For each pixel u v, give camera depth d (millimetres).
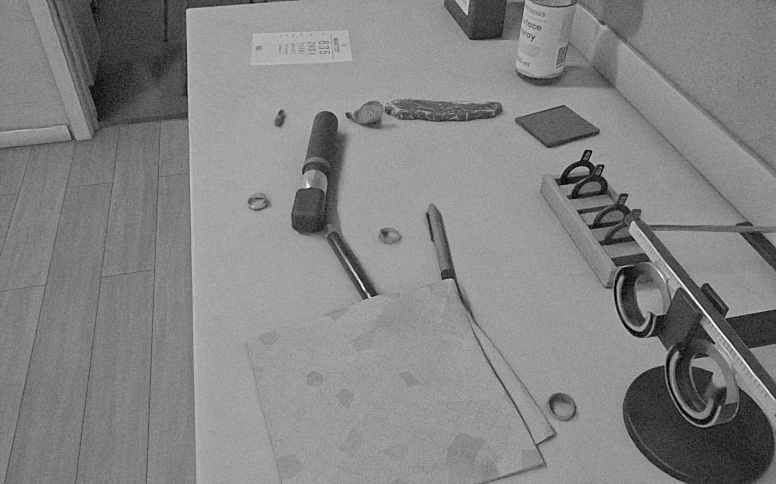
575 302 591
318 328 554
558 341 558
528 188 717
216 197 701
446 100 837
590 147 778
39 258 1875
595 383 526
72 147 2294
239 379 526
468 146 777
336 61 935
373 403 505
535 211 688
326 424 491
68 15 2281
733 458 467
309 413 498
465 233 661
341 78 899
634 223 445
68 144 2307
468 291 601
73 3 2328
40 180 2150
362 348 543
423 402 506
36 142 2300
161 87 2613
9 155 2255
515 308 585
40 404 1513
